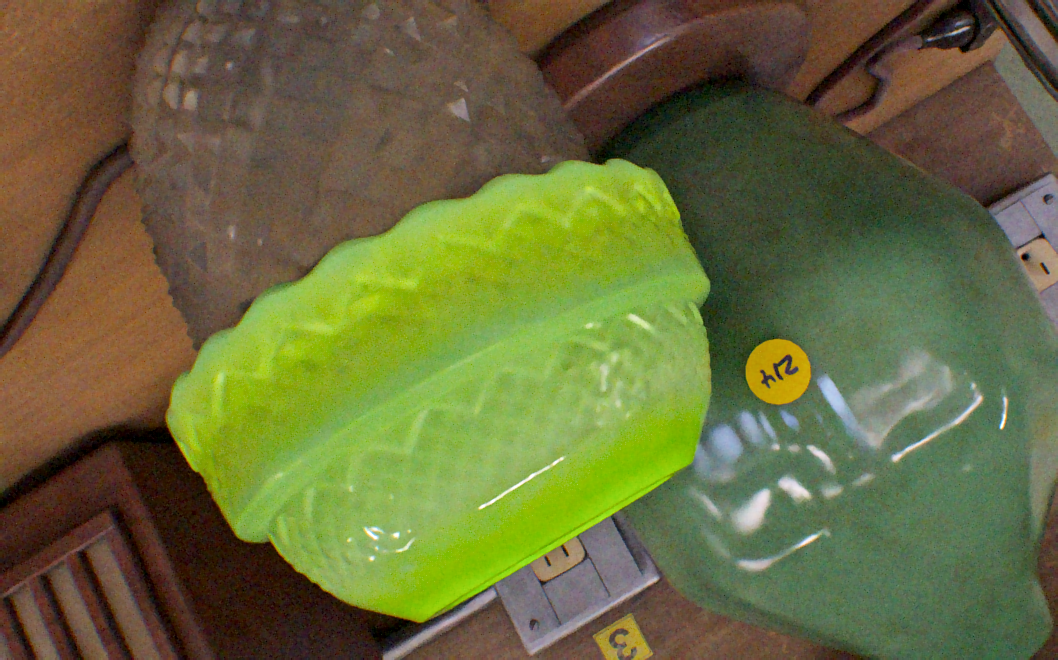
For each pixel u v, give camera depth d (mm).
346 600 185
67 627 383
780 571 287
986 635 309
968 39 505
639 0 307
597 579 592
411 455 160
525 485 165
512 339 159
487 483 163
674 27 308
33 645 384
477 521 165
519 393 162
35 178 235
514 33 298
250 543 460
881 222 287
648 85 322
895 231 285
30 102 210
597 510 176
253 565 452
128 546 384
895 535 275
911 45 495
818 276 280
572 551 595
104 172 244
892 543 277
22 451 379
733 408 280
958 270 289
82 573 382
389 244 157
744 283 282
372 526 165
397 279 156
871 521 272
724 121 321
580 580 594
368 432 159
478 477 162
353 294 156
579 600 592
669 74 323
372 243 157
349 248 156
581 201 174
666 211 198
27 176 233
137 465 405
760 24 332
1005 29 316
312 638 466
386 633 646
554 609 593
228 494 173
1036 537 314
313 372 157
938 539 283
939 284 282
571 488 170
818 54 462
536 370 164
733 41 329
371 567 170
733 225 295
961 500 279
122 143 244
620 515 607
